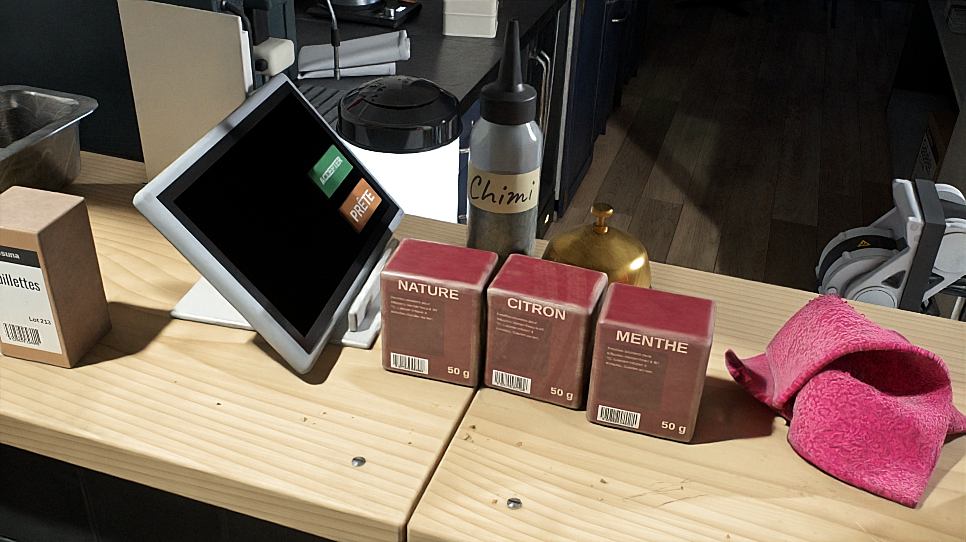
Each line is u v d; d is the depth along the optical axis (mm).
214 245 550
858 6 5866
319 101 1636
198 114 699
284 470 512
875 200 3593
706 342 504
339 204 668
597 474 518
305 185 648
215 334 615
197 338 610
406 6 2317
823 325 540
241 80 669
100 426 536
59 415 543
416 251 570
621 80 4239
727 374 599
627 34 4127
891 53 5104
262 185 611
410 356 575
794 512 499
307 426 542
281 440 532
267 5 1315
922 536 488
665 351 512
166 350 598
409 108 896
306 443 530
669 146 3953
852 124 4230
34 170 732
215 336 613
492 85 637
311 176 654
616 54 3785
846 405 521
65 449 542
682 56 4940
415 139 891
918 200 773
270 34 1582
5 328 574
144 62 695
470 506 495
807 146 4004
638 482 514
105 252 696
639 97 4419
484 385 581
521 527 484
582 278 551
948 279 758
